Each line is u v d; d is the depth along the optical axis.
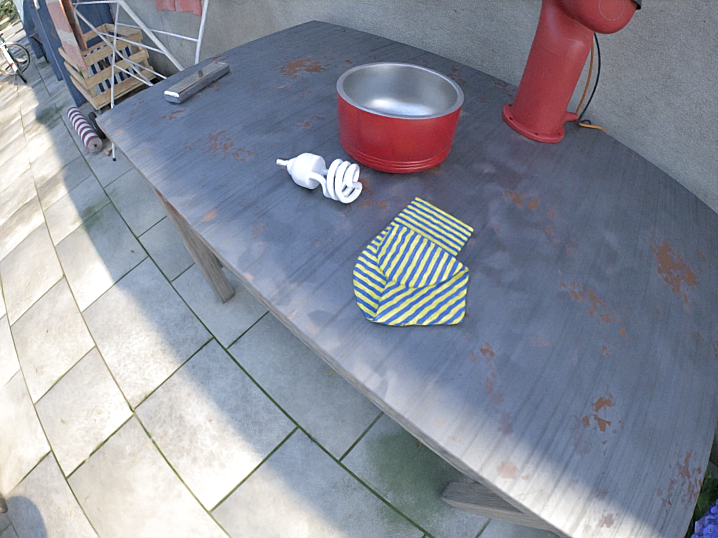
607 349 0.309
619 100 0.532
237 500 0.825
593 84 0.554
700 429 0.239
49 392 0.948
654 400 0.269
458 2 0.634
